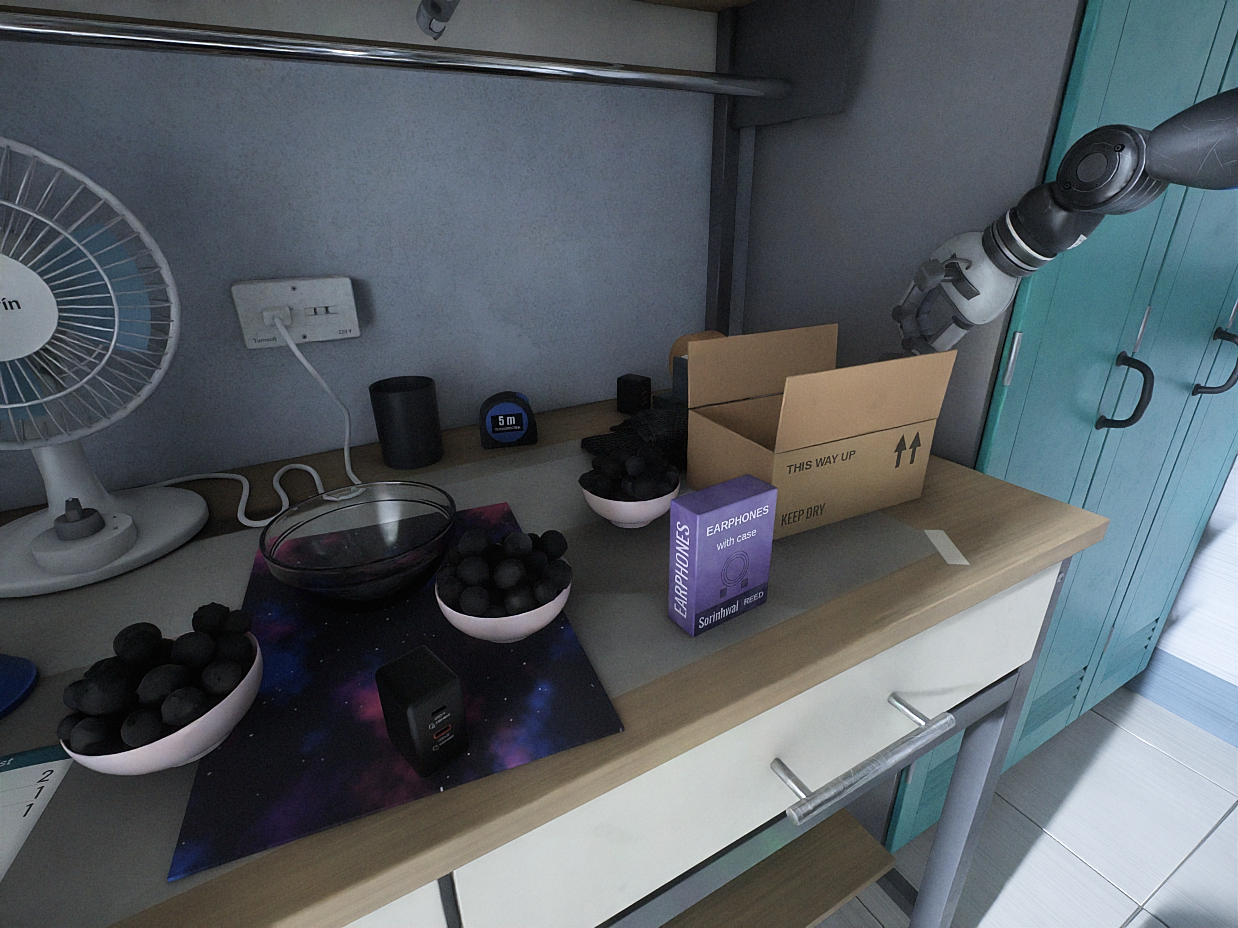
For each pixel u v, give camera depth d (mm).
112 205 489
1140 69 615
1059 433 799
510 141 771
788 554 539
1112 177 464
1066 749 1319
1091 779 1251
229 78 620
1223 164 413
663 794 393
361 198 713
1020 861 1100
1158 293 800
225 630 366
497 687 394
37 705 390
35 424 476
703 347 626
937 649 517
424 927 327
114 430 673
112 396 661
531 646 430
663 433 693
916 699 530
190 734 315
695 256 963
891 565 520
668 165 888
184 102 609
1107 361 796
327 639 440
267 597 489
